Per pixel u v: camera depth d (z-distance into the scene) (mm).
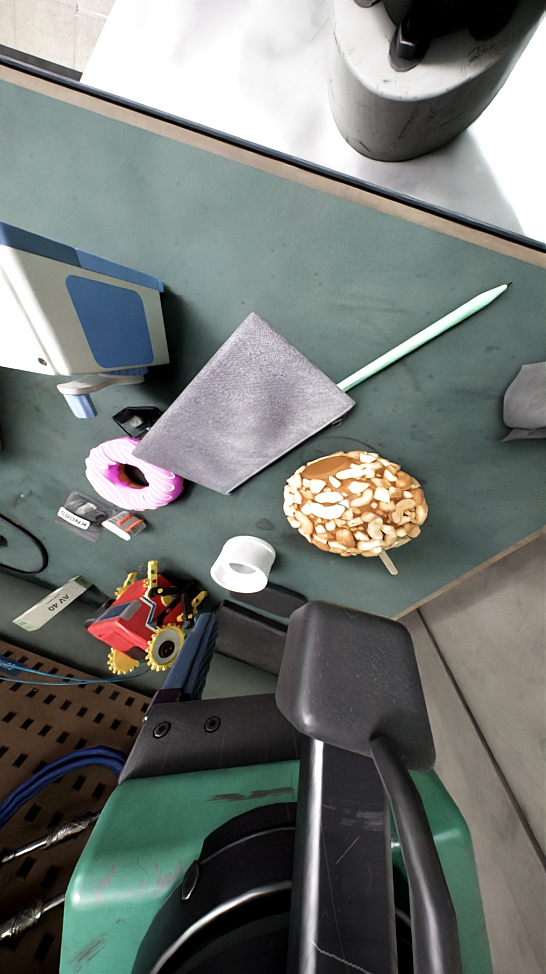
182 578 332
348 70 158
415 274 143
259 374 145
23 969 174
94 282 115
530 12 136
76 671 331
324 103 191
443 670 277
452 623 305
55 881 205
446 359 160
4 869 202
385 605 282
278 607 301
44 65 675
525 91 172
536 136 180
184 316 176
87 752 253
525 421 155
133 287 137
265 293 161
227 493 233
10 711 280
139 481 261
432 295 146
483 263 135
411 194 205
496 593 279
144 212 152
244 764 56
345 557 258
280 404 160
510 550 220
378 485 128
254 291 161
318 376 150
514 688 222
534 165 186
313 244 145
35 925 180
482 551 224
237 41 184
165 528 290
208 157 136
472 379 162
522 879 162
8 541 370
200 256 158
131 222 156
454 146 189
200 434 176
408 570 251
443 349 157
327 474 143
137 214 154
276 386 151
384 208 134
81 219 160
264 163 134
